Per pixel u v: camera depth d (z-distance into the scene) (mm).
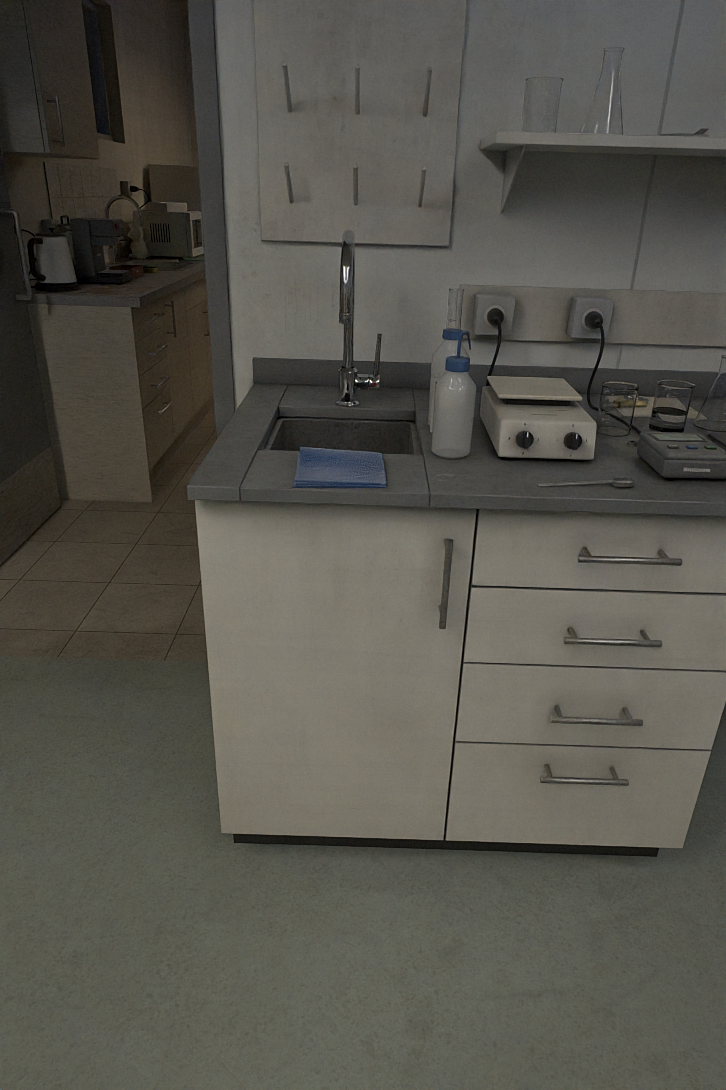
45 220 3450
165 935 1434
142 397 3200
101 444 3269
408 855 1622
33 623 2432
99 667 2221
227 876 1560
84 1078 1203
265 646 1326
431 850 1636
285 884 1546
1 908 1478
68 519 3192
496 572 1253
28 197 3323
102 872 1561
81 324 3043
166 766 1850
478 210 1609
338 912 1490
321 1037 1270
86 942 1417
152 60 5051
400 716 1391
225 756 1440
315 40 1466
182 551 2943
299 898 1516
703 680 1345
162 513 3280
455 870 1590
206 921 1463
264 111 1520
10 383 2796
